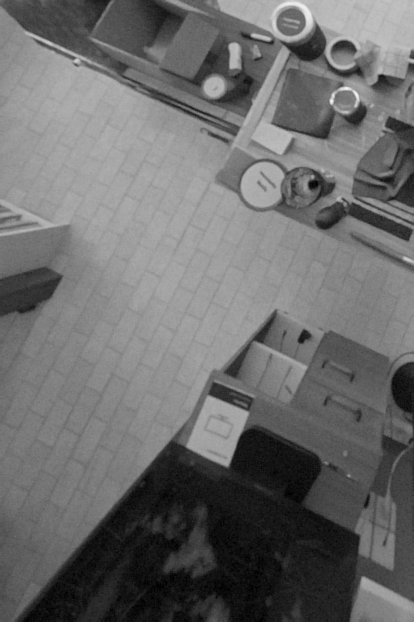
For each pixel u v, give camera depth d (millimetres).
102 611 530
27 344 1369
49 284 1362
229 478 786
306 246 1435
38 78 1546
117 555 595
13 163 1484
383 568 890
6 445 1312
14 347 1367
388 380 1355
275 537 714
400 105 769
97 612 527
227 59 1055
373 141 756
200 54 953
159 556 615
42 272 1377
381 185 717
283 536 722
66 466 1302
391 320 1390
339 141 755
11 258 1262
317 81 765
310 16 672
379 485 1109
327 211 594
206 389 882
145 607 552
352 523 837
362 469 855
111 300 1397
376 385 1123
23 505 1280
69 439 1316
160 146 1499
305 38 672
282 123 749
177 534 654
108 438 1317
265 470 841
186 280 1411
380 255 717
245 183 647
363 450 862
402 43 1582
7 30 1582
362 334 1381
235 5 1608
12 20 1590
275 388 1097
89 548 589
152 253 1427
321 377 1051
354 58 738
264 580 643
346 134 758
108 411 1332
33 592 1237
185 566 617
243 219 1451
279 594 633
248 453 847
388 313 1395
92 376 1352
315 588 662
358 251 1433
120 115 1521
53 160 1487
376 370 1200
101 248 1430
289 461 844
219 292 1404
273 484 820
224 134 1509
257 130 730
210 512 709
